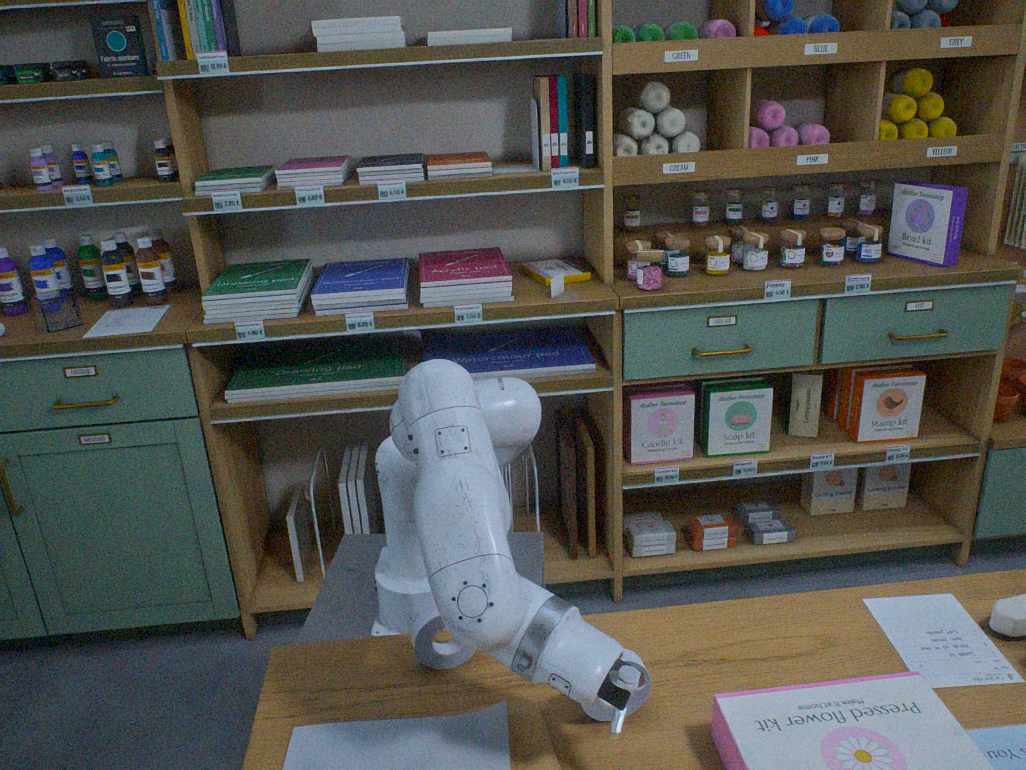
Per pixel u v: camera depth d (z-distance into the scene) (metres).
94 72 2.049
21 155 2.102
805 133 2.037
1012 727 0.791
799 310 2.013
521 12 2.092
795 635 0.934
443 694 0.877
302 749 0.812
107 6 1.999
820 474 2.418
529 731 0.818
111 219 2.179
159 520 2.055
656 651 0.921
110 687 2.078
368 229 2.253
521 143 2.209
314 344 2.274
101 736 1.928
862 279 1.993
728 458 2.211
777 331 2.028
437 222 2.263
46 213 2.158
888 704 0.765
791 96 2.230
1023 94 2.287
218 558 2.104
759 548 2.326
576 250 2.328
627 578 2.331
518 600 0.727
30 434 1.939
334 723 0.840
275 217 2.218
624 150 2.008
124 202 1.976
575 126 2.102
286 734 0.835
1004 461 2.228
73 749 1.894
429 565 0.738
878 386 2.190
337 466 2.499
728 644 0.926
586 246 2.273
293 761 0.800
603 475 2.302
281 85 2.101
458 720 0.836
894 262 2.123
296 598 2.219
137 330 1.905
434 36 1.855
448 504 0.746
